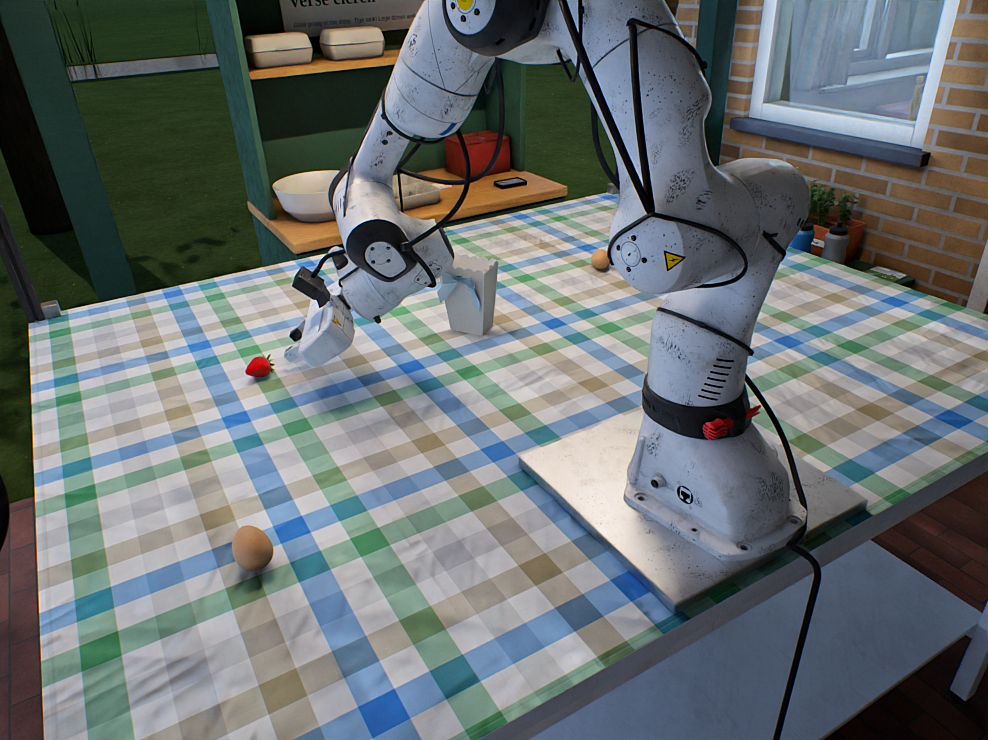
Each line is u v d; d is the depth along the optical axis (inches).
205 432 42.42
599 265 61.25
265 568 32.60
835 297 55.45
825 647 56.23
